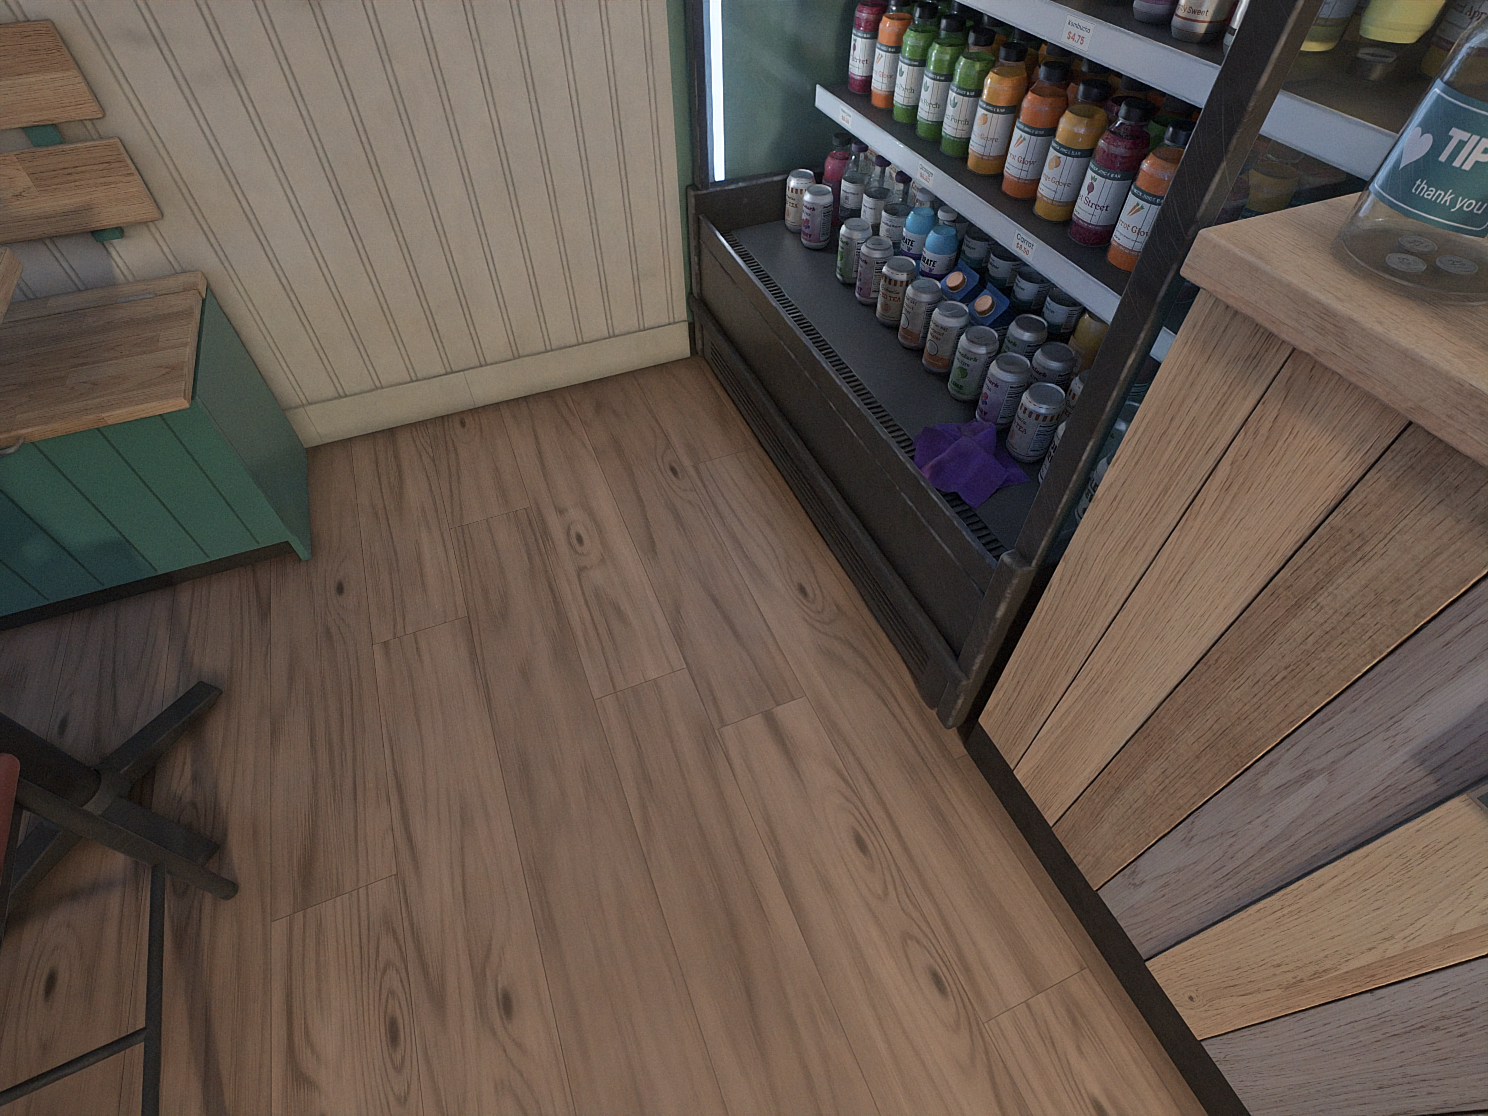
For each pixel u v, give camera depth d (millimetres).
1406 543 518
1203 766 758
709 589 1484
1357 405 522
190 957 1047
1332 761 624
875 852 1146
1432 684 532
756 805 1194
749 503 1644
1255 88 518
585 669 1361
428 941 1062
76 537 1286
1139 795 865
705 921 1080
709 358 1916
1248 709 685
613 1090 948
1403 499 511
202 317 1359
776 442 1628
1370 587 550
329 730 1279
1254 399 593
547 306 1755
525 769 1233
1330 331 492
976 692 1165
